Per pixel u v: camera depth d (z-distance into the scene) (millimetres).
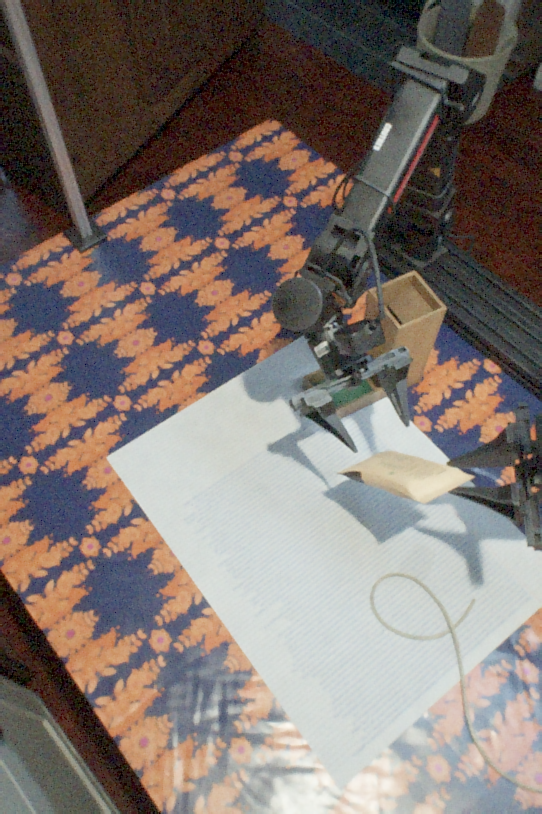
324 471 1037
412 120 795
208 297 1210
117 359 1140
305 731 855
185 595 940
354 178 819
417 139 795
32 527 989
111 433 1068
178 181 1361
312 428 1076
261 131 1440
